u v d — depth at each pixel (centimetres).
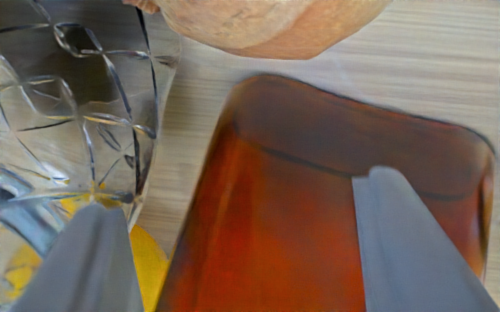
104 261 6.7
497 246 43.1
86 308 6.3
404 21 36.8
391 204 6.8
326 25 28.4
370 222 6.7
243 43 29.7
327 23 28.3
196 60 39.8
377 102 39.4
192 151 42.9
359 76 38.8
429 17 36.5
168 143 42.8
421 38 37.1
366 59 38.2
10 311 6.3
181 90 40.9
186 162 43.3
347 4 27.7
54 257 6.8
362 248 6.9
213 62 39.7
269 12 27.9
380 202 6.8
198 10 28.5
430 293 5.8
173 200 44.9
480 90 38.1
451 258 6.1
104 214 7.3
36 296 6.4
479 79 37.8
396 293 5.9
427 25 36.7
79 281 6.5
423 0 36.1
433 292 5.8
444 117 39.2
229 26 28.9
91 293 6.4
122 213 7.4
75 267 6.6
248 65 39.4
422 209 6.7
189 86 40.7
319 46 29.6
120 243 7.2
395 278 6.0
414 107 39.2
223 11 28.2
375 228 6.7
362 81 38.9
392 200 6.8
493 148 39.7
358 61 38.3
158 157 43.5
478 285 5.9
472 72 37.6
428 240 6.3
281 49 29.9
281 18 28.0
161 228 46.3
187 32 30.4
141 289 41.8
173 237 46.5
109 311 6.6
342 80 39.0
